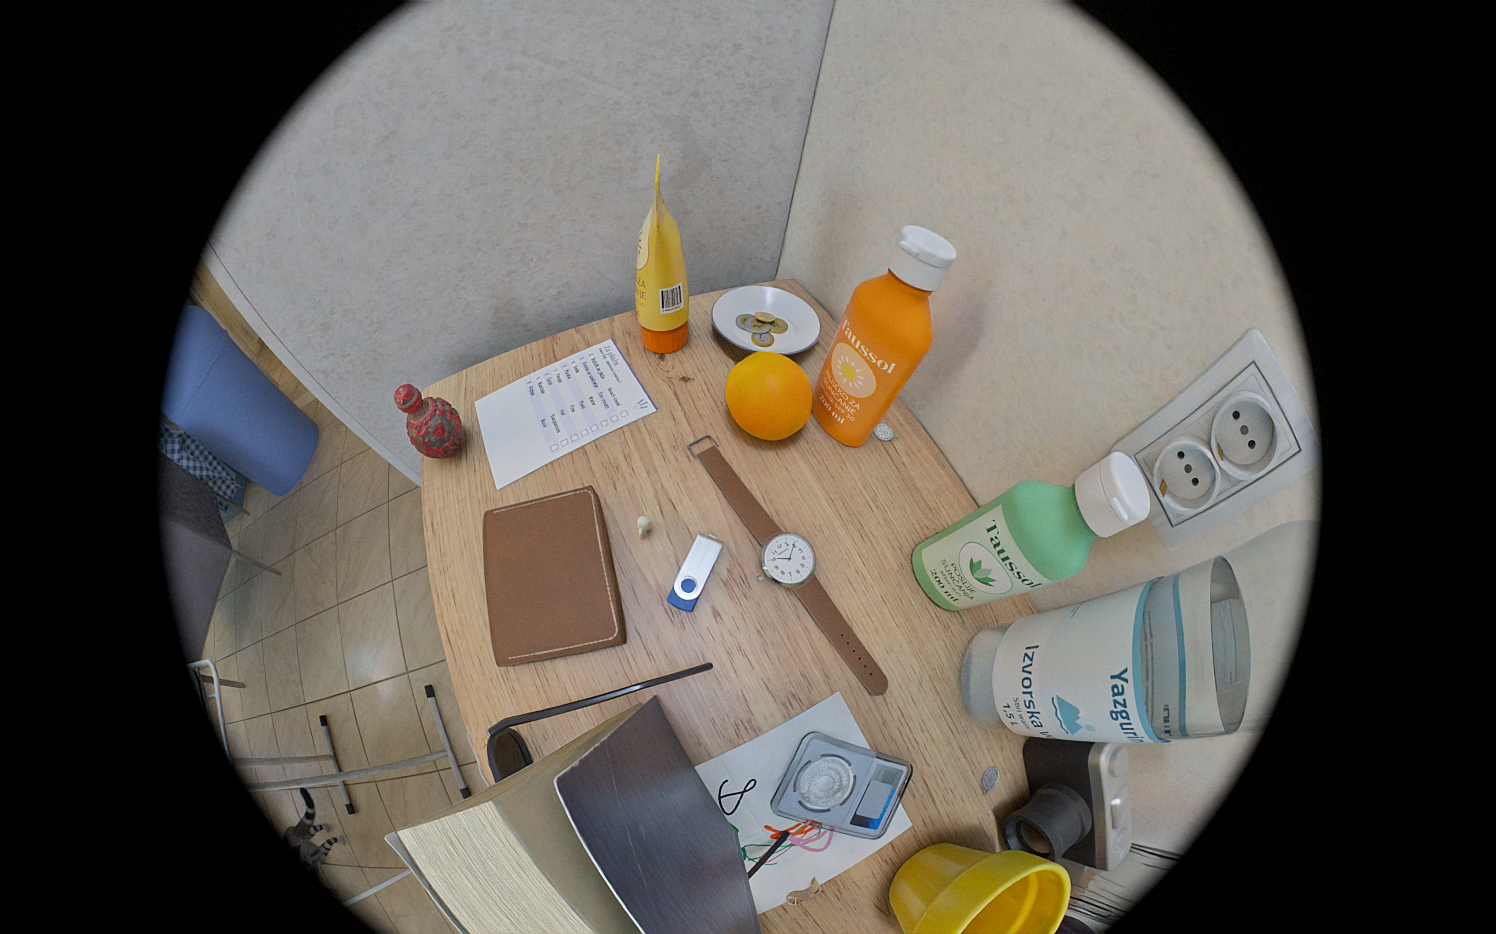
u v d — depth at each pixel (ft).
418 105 0.358
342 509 3.171
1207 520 0.326
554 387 0.974
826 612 0.765
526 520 0.737
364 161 0.377
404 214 0.568
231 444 1.854
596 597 0.684
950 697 0.699
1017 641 0.585
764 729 0.649
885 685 0.700
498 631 0.620
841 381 0.840
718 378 1.051
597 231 0.959
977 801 0.567
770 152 0.937
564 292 1.093
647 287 0.851
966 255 0.693
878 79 0.577
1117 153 0.260
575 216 0.878
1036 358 0.645
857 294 0.686
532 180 0.713
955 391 0.910
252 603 2.158
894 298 0.611
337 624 2.542
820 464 0.953
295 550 2.742
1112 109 0.208
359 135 0.314
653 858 0.193
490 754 0.440
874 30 0.467
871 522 0.891
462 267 0.809
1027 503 0.496
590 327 1.108
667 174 0.888
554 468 0.864
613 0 0.352
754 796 0.576
